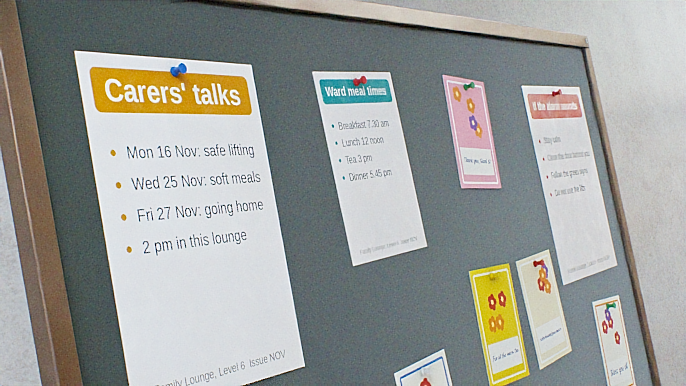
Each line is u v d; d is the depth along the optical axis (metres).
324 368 0.938
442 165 1.185
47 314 0.699
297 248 0.940
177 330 0.799
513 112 1.365
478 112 1.281
